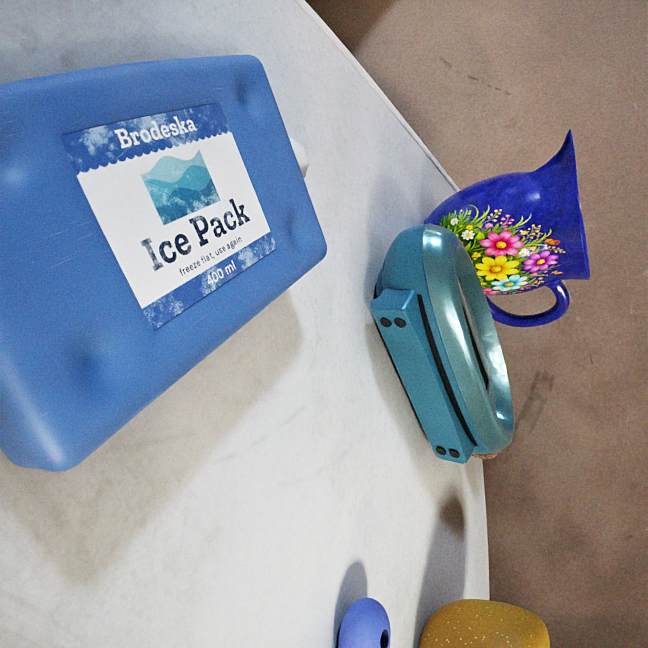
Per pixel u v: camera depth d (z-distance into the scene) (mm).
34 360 104
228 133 172
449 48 676
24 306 104
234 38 232
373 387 309
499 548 535
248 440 204
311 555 231
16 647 114
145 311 132
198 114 160
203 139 160
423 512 350
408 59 709
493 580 531
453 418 328
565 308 425
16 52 135
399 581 305
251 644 188
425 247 289
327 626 234
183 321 142
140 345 129
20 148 107
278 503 215
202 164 159
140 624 148
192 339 144
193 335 145
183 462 174
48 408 105
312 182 277
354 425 282
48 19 145
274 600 204
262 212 183
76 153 120
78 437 110
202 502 179
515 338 566
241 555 192
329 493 251
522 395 551
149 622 151
